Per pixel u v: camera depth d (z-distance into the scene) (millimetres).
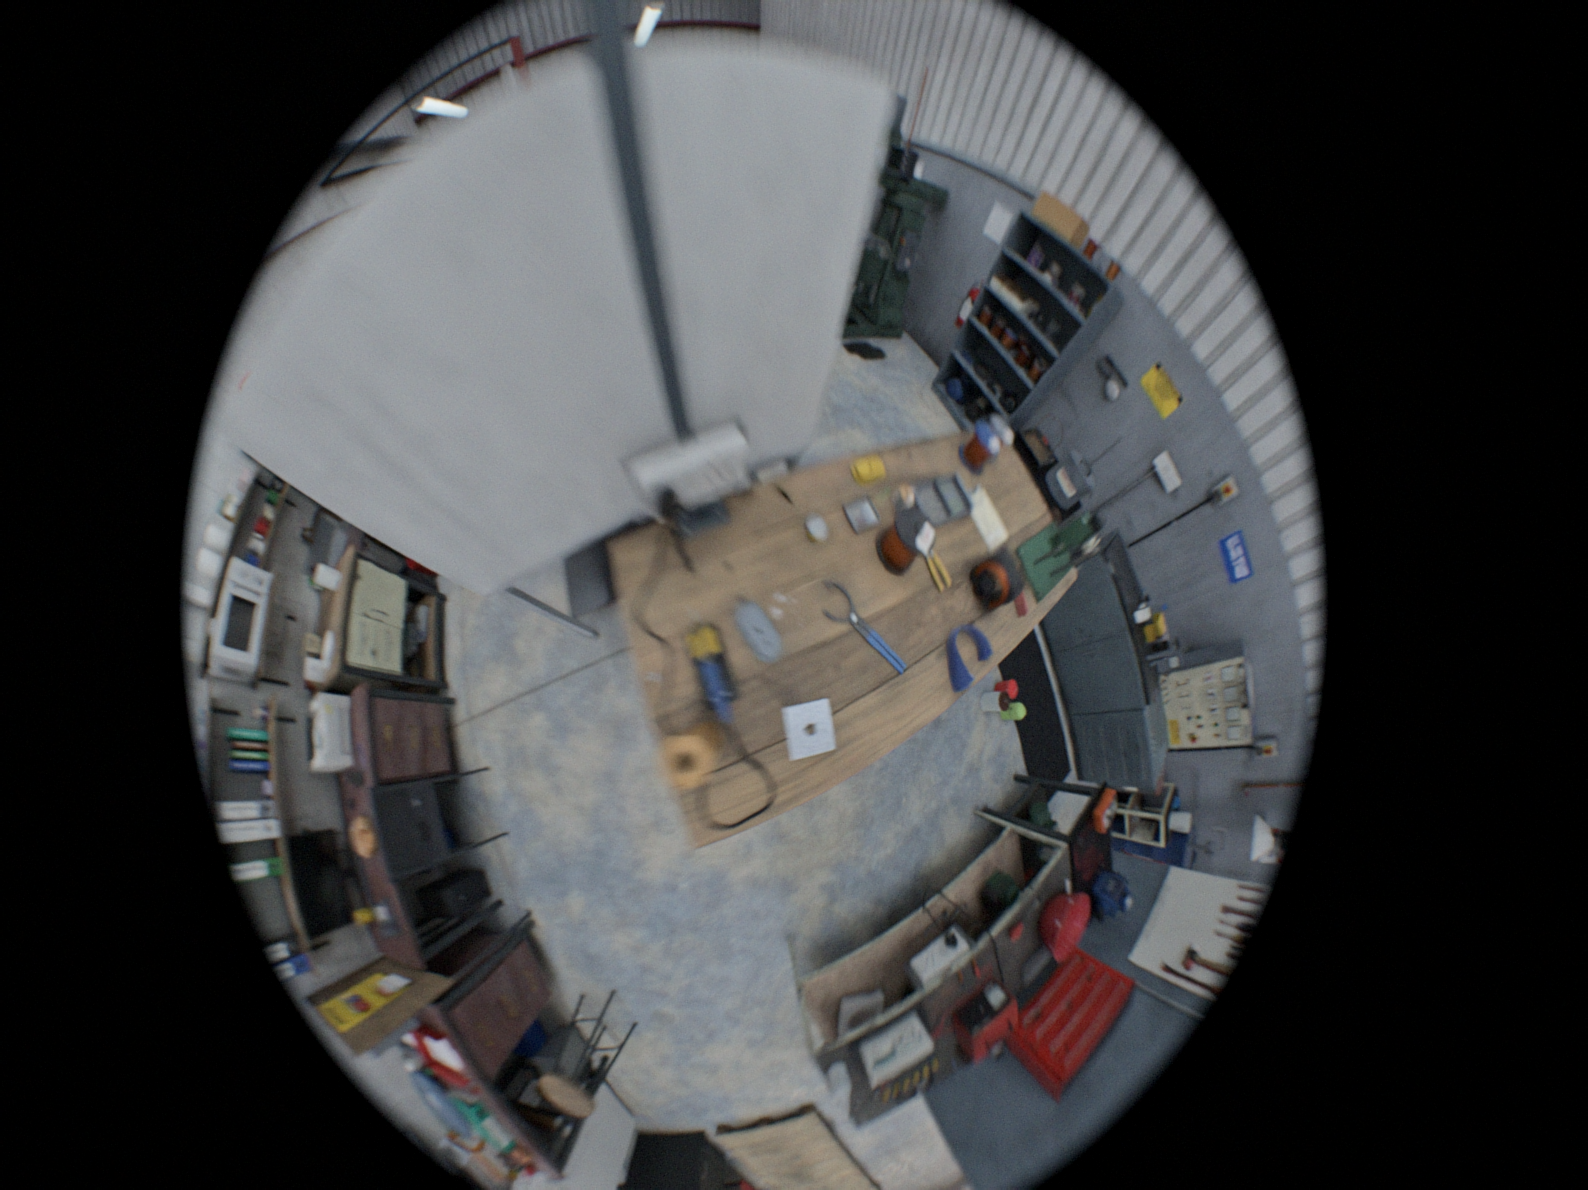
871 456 845
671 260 300
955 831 1269
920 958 654
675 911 1145
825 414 2010
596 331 343
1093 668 1153
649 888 1174
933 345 2278
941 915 853
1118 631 938
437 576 1580
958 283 1619
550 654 1483
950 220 1273
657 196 209
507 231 152
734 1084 728
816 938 1115
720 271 340
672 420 456
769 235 309
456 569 556
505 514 534
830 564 739
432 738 1045
